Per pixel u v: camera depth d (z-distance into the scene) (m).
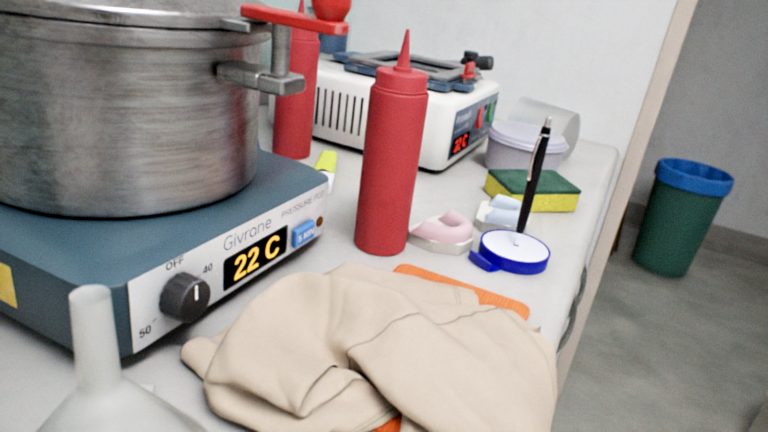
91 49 0.310
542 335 0.425
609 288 2.381
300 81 0.351
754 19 2.548
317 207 0.491
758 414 1.594
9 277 0.331
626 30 0.974
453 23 1.103
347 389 0.332
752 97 2.650
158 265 0.331
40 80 0.313
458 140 0.761
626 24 0.971
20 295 0.333
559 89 1.056
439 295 0.456
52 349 0.349
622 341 2.020
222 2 0.353
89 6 0.294
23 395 0.312
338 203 0.621
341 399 0.325
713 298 2.428
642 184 2.999
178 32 0.322
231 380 0.309
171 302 0.334
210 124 0.370
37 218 0.349
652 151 2.922
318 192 0.484
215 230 0.376
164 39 0.318
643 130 1.011
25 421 0.297
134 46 0.311
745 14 2.556
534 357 0.405
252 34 0.370
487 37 1.083
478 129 0.847
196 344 0.348
